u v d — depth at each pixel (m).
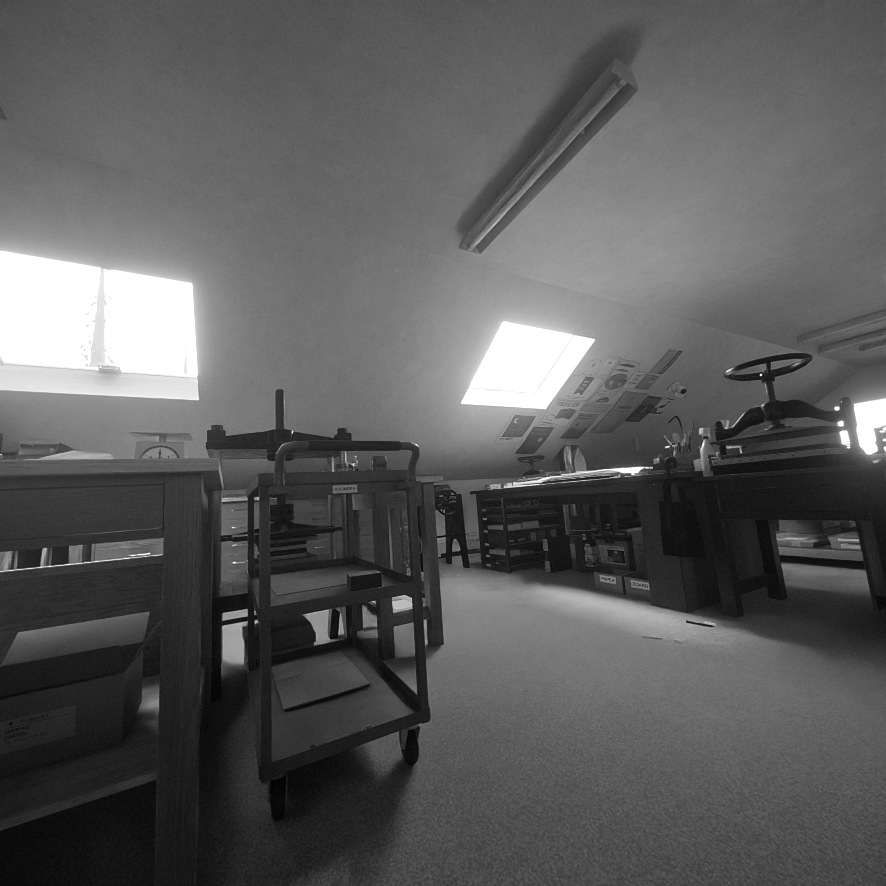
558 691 1.489
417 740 1.125
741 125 2.014
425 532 2.110
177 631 0.836
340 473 1.105
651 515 2.479
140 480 0.851
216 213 2.291
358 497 2.275
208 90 1.676
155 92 1.669
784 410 2.144
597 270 3.261
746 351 5.282
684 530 2.231
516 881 0.769
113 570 1.480
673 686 1.468
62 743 0.905
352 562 1.790
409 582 1.151
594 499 3.524
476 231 2.621
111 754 0.910
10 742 0.867
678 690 1.437
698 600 2.347
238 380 3.154
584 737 1.202
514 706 1.405
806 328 4.875
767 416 2.203
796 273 3.530
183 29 1.460
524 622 2.314
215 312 2.705
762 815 0.881
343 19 1.463
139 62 1.556
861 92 1.882
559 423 5.103
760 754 1.076
